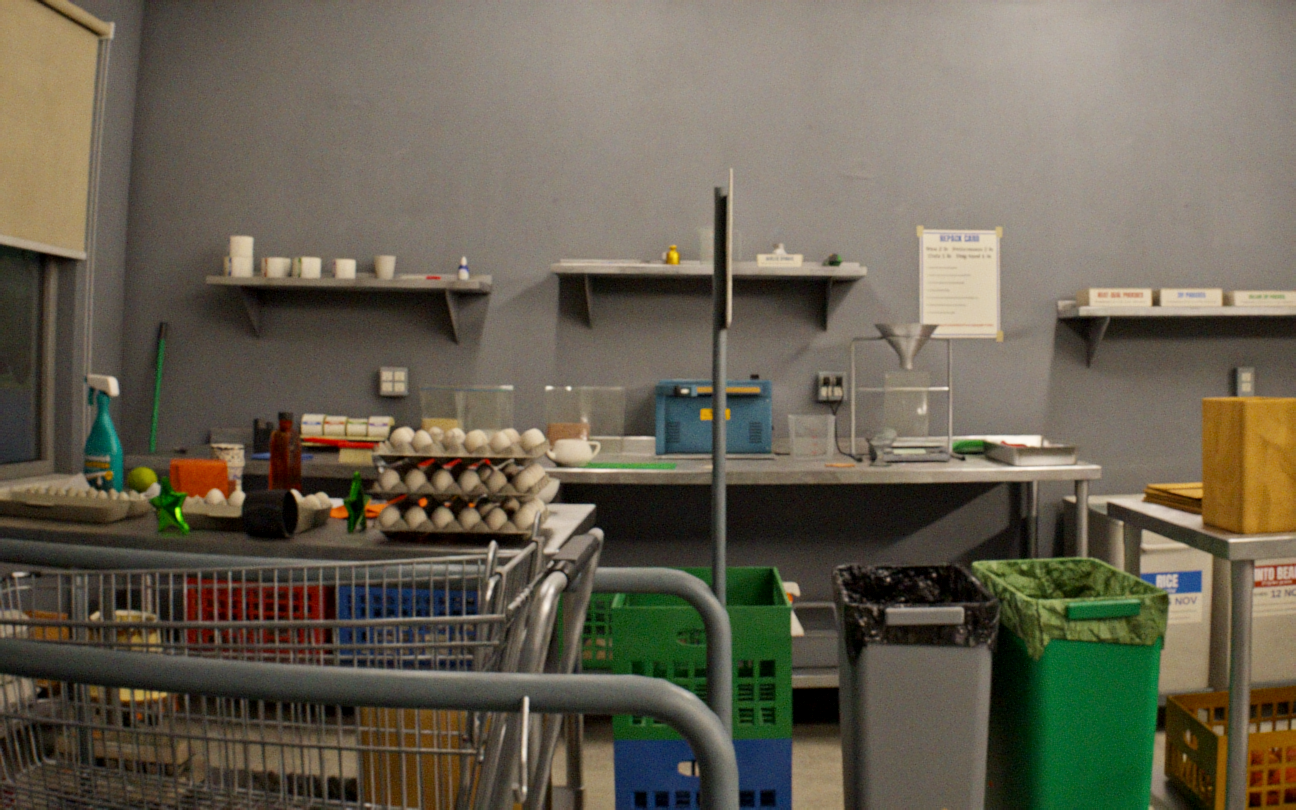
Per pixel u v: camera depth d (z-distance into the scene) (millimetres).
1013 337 4818
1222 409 2420
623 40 4784
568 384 4639
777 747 2296
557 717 1876
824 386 4685
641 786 2259
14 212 3637
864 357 4756
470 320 4626
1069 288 4858
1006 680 2566
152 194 4547
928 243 4818
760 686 2683
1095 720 2378
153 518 2289
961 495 4740
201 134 4589
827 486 4695
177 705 3329
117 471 2617
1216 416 2449
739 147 4787
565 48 4759
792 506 4675
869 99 4853
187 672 1235
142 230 4530
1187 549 3999
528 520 2206
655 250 4719
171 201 4553
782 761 2294
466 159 4682
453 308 4516
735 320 4722
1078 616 2364
